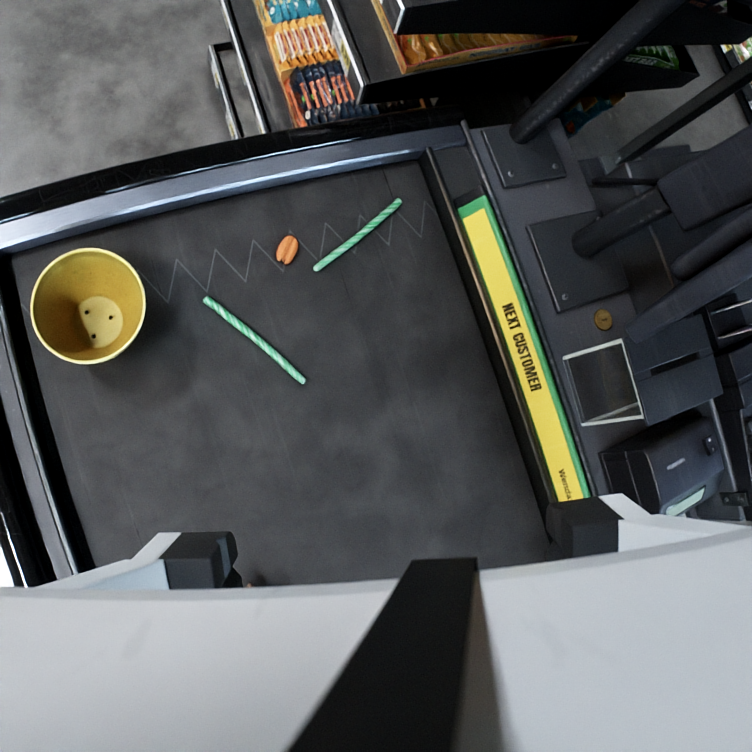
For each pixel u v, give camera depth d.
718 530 0.083
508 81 0.833
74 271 0.523
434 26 0.635
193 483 0.565
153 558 0.099
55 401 0.539
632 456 0.641
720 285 0.431
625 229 0.643
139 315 0.529
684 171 0.533
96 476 0.539
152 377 0.570
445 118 0.688
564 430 0.638
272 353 0.601
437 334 0.664
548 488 0.646
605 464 0.691
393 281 0.659
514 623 0.052
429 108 0.687
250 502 0.578
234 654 0.050
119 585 0.090
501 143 0.724
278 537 0.580
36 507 0.518
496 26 0.669
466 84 0.806
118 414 0.555
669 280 0.688
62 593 0.064
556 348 0.707
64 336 0.533
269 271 0.621
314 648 0.051
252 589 0.066
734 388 0.641
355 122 0.652
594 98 1.028
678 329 0.624
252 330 0.606
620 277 0.744
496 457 0.661
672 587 0.053
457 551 0.630
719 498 0.695
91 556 0.525
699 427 0.646
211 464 0.573
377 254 0.659
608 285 0.736
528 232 0.716
